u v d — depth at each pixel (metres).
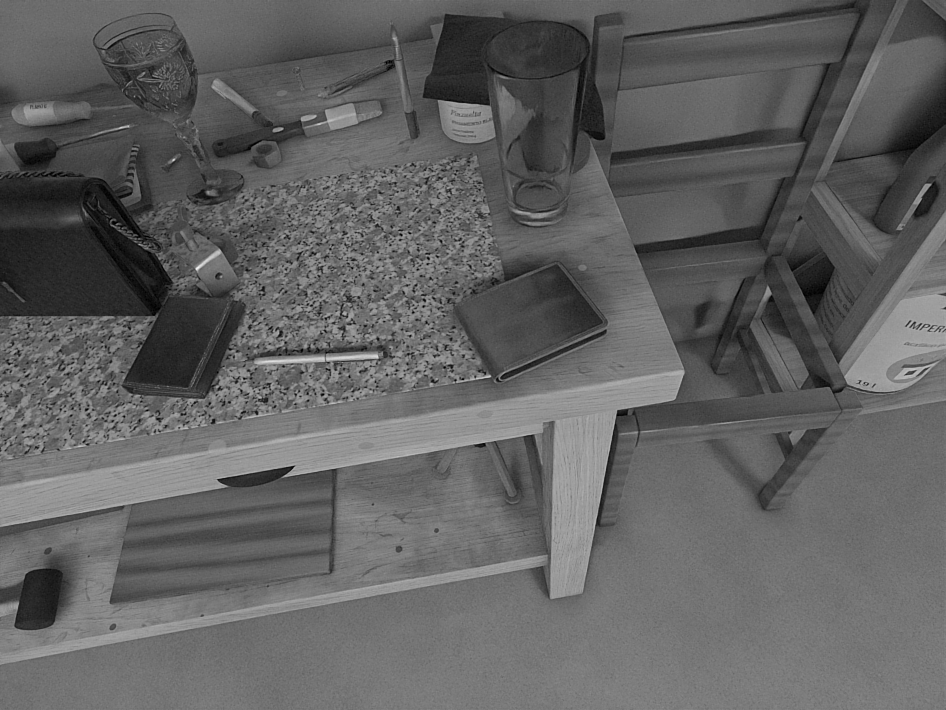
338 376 0.558
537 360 0.544
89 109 0.819
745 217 1.285
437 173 0.708
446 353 0.563
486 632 1.256
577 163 0.684
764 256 1.195
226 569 1.105
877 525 1.314
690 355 1.594
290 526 1.141
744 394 1.517
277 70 0.866
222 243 0.655
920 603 1.224
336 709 1.201
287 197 0.706
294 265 0.643
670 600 1.262
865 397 1.352
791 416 1.000
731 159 1.024
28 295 0.594
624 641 1.226
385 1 0.845
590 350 0.555
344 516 1.160
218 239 0.651
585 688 1.186
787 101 1.071
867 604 1.230
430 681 1.214
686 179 1.050
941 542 1.285
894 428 1.435
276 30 0.855
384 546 1.121
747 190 1.225
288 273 0.637
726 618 1.235
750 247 1.211
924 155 0.960
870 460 1.396
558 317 0.555
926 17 0.986
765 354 1.435
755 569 1.283
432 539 1.121
